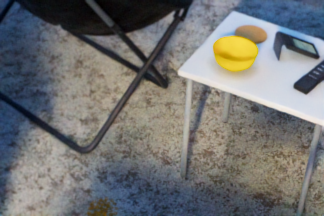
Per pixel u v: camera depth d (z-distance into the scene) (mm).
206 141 2603
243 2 3291
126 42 2371
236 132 2662
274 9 3282
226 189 2453
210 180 2475
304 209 2428
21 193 2334
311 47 2307
